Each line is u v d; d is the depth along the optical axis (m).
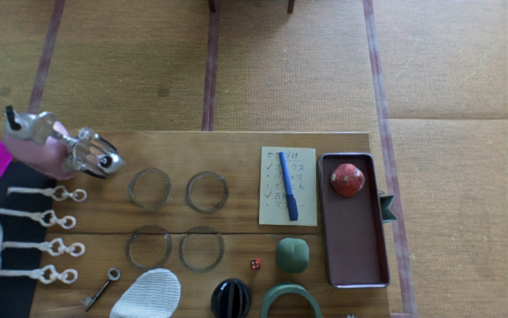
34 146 0.359
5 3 1.469
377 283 0.440
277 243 0.468
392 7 1.494
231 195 0.490
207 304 0.440
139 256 0.459
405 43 1.429
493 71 1.387
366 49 1.415
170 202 0.485
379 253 0.456
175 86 1.341
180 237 0.469
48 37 1.410
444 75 1.377
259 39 1.425
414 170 1.236
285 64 1.384
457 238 1.155
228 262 0.458
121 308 0.425
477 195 1.208
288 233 0.473
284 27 1.448
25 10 1.458
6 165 0.493
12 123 0.305
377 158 1.250
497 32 1.456
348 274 0.451
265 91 1.340
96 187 0.491
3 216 0.470
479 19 1.479
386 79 1.366
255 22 1.455
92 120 1.285
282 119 1.299
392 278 1.108
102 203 0.483
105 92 1.327
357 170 0.466
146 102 1.315
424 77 1.372
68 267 0.453
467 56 1.411
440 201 1.198
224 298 0.411
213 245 0.466
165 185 0.493
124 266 0.455
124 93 1.327
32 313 0.433
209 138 0.520
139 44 1.406
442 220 1.175
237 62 1.384
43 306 0.436
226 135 0.522
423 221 1.173
